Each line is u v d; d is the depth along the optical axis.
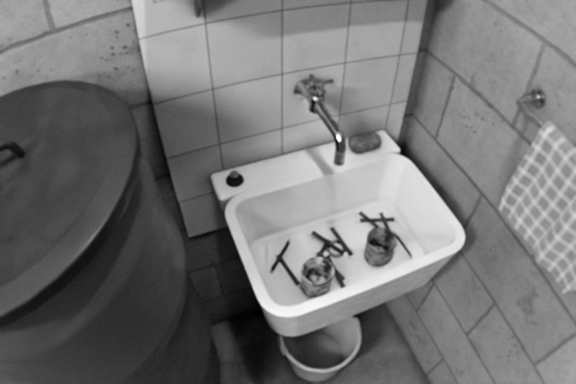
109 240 0.448
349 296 0.764
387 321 1.583
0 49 0.559
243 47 0.767
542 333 0.778
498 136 0.802
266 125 0.937
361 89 0.961
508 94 0.735
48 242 0.383
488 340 0.996
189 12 0.670
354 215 1.073
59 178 0.446
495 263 0.915
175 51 0.717
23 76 0.619
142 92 0.760
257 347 1.513
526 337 0.837
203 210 1.063
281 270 0.963
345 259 0.984
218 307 1.482
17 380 0.412
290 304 0.904
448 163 1.009
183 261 0.656
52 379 0.434
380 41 0.872
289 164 0.996
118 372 0.511
